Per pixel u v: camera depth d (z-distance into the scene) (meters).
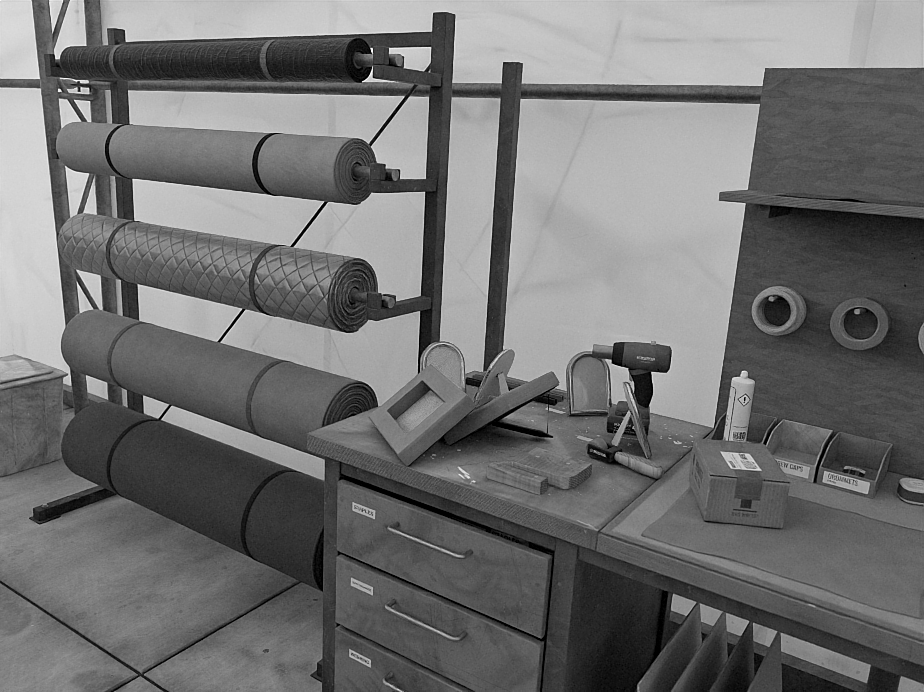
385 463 1.771
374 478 1.847
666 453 1.896
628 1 2.401
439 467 1.743
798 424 1.935
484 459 1.801
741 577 1.358
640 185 2.482
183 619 2.648
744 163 2.299
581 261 2.644
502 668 1.710
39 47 3.622
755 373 1.991
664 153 2.424
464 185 2.851
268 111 3.325
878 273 1.797
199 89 3.361
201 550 3.084
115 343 2.902
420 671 1.853
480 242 2.854
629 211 2.518
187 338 2.812
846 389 1.878
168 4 3.550
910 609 1.286
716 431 1.919
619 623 1.930
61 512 3.297
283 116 3.282
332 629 2.020
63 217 3.840
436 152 2.360
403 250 3.056
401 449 1.728
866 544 1.497
